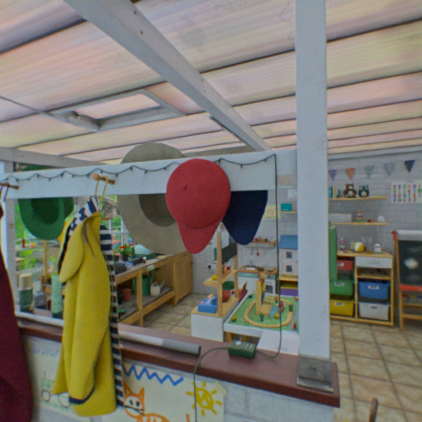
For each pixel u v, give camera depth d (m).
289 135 2.595
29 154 2.631
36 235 1.143
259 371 0.700
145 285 3.829
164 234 0.949
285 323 2.406
